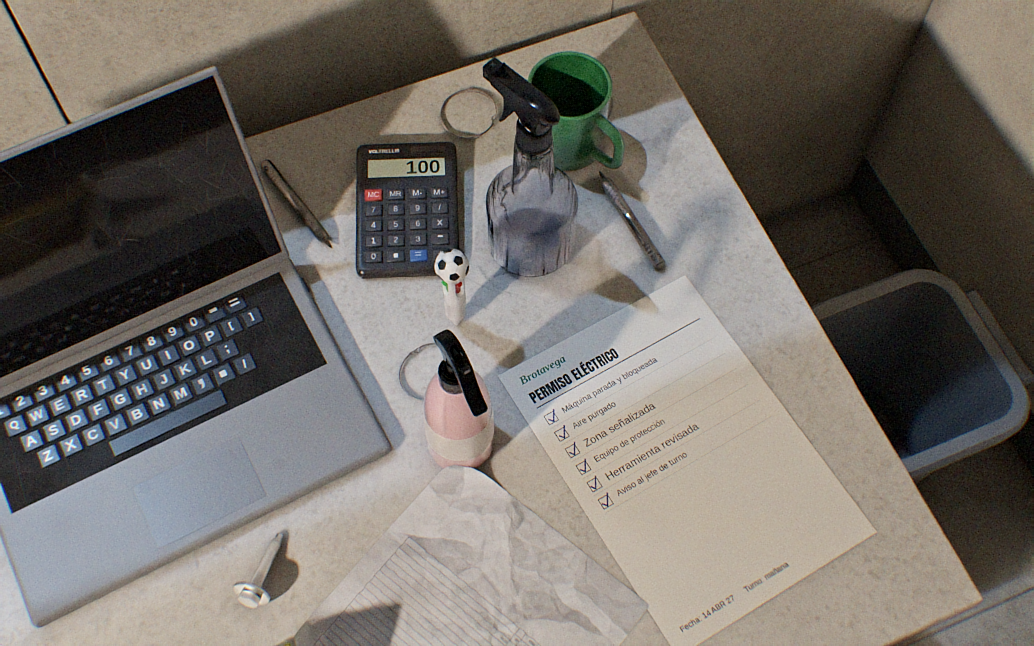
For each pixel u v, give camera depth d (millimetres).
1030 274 1712
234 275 1178
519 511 1096
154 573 1068
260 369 1141
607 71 1206
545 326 1182
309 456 1102
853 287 2034
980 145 1718
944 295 1676
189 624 1048
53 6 1102
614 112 1300
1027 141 1616
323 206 1242
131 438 1107
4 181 1008
